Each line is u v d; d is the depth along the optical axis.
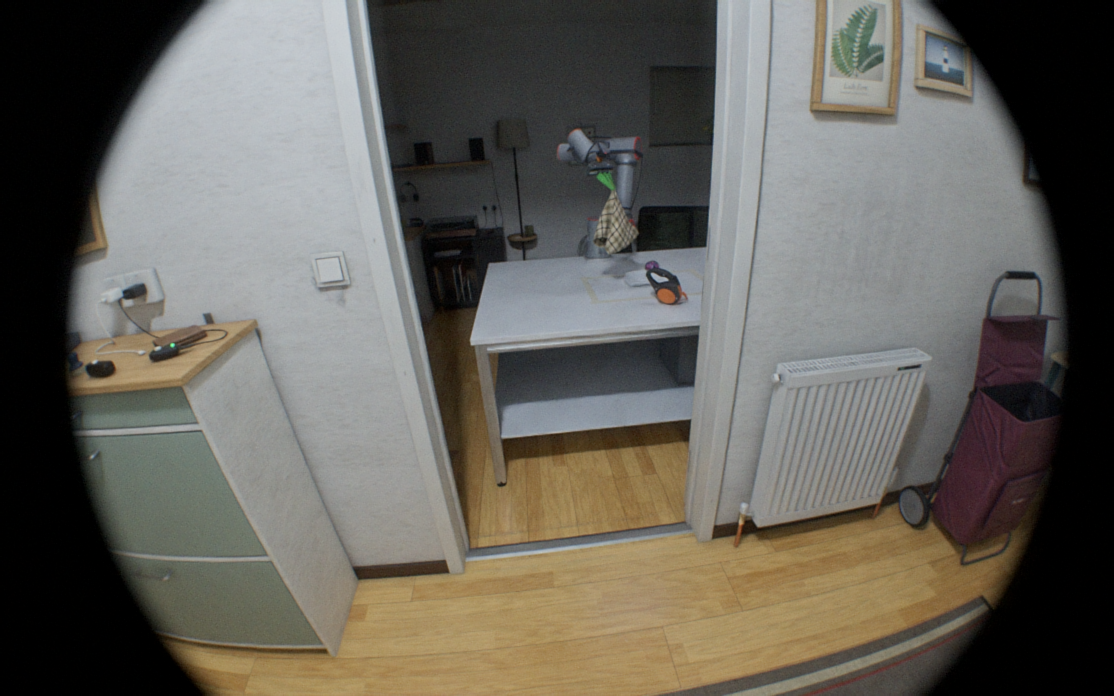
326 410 1.176
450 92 3.456
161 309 0.999
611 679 1.139
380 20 3.074
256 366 1.027
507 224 3.971
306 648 1.221
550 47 3.392
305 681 1.124
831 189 1.066
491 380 1.649
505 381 2.231
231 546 0.972
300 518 1.146
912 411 1.300
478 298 3.891
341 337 1.092
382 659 1.202
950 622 1.127
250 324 1.002
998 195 1.117
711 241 1.222
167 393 0.785
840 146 1.020
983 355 1.211
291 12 0.777
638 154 2.252
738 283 1.129
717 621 1.273
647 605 1.343
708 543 1.546
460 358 3.030
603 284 2.062
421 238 3.682
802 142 1.008
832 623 1.219
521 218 3.817
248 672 1.125
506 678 1.153
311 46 0.813
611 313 1.715
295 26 0.791
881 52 0.919
